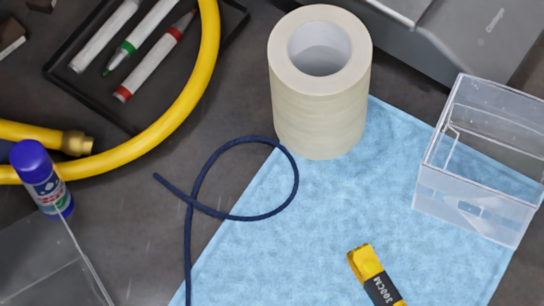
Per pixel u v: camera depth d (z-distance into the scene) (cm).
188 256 96.2
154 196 99.4
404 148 100.1
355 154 100.0
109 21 105.3
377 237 96.5
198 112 102.8
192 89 100.1
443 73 99.5
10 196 99.9
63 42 104.5
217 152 100.5
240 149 101.1
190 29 106.2
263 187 98.9
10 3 108.7
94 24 106.9
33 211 99.2
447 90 102.9
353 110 92.7
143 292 95.6
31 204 99.5
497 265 95.1
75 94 102.5
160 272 96.3
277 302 94.4
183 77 104.0
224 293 94.9
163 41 104.1
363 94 92.2
